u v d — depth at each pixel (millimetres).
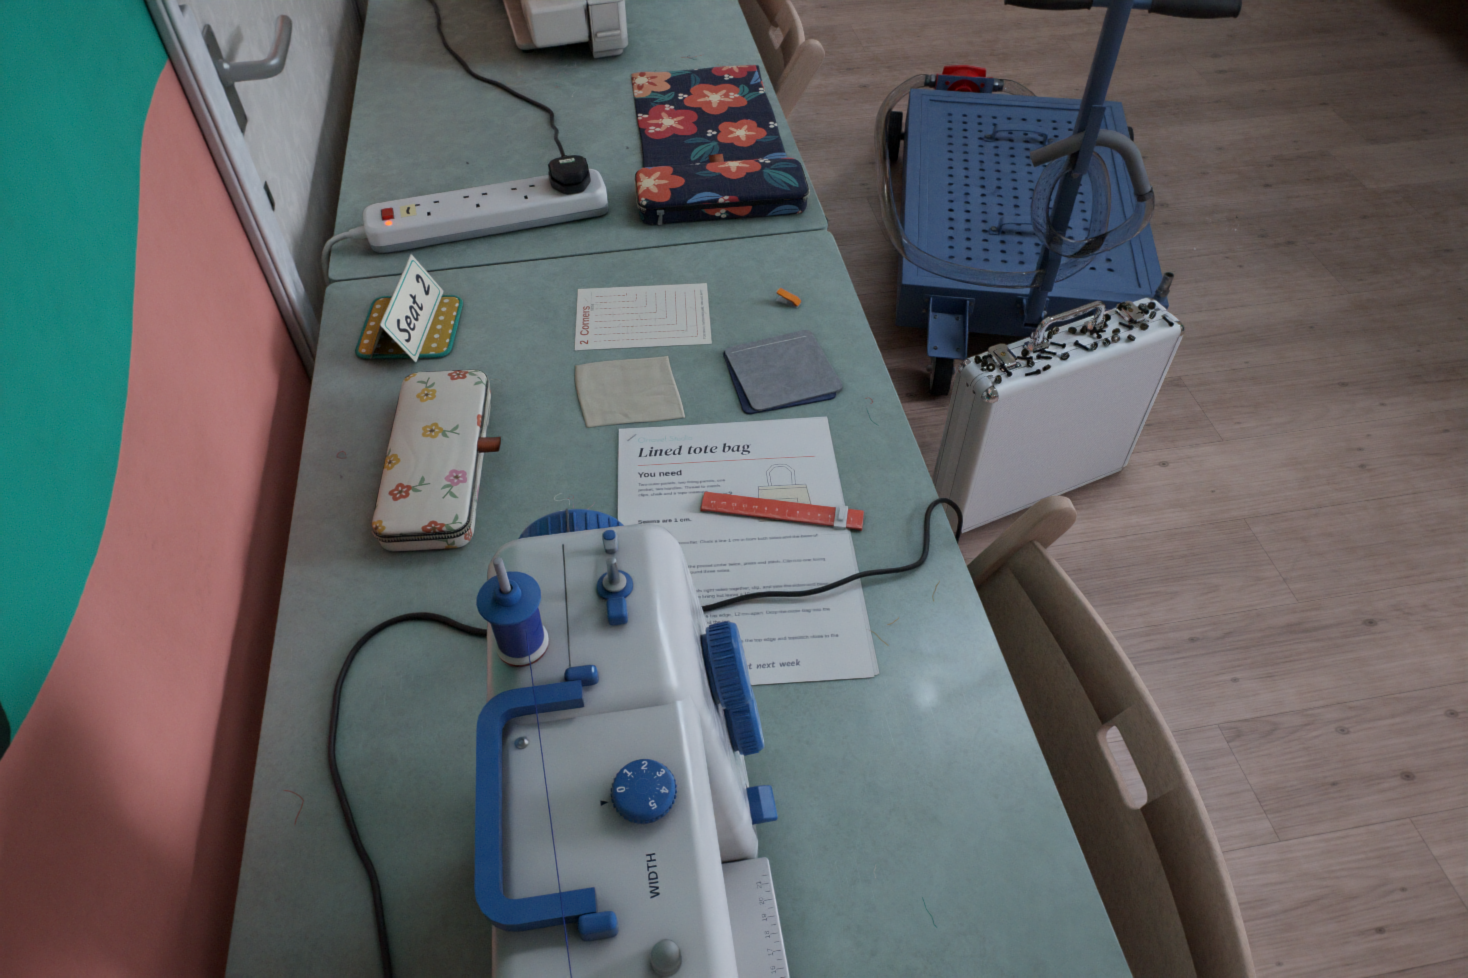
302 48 1368
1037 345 1629
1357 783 1534
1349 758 1561
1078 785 849
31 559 587
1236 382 2118
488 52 1532
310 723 794
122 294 744
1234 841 1476
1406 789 1527
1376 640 1701
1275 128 2790
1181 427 2032
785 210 1239
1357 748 1572
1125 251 2123
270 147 1166
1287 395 2092
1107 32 1571
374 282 1162
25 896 541
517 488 954
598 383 1048
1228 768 1551
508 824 443
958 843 729
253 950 683
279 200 1173
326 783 761
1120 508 1893
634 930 412
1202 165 2668
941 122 2470
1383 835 1481
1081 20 3229
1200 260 2396
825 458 977
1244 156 2696
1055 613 890
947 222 2194
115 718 656
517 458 980
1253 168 2657
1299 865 1453
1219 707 1620
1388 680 1651
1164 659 1678
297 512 936
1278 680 1652
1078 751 856
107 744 642
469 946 684
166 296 820
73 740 605
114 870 630
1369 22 3214
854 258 2406
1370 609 1742
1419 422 2039
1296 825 1491
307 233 1272
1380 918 1404
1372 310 2272
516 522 927
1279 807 1510
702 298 1139
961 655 833
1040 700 896
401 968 675
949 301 2058
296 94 1307
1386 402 2077
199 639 796
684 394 1038
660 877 427
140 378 755
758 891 621
